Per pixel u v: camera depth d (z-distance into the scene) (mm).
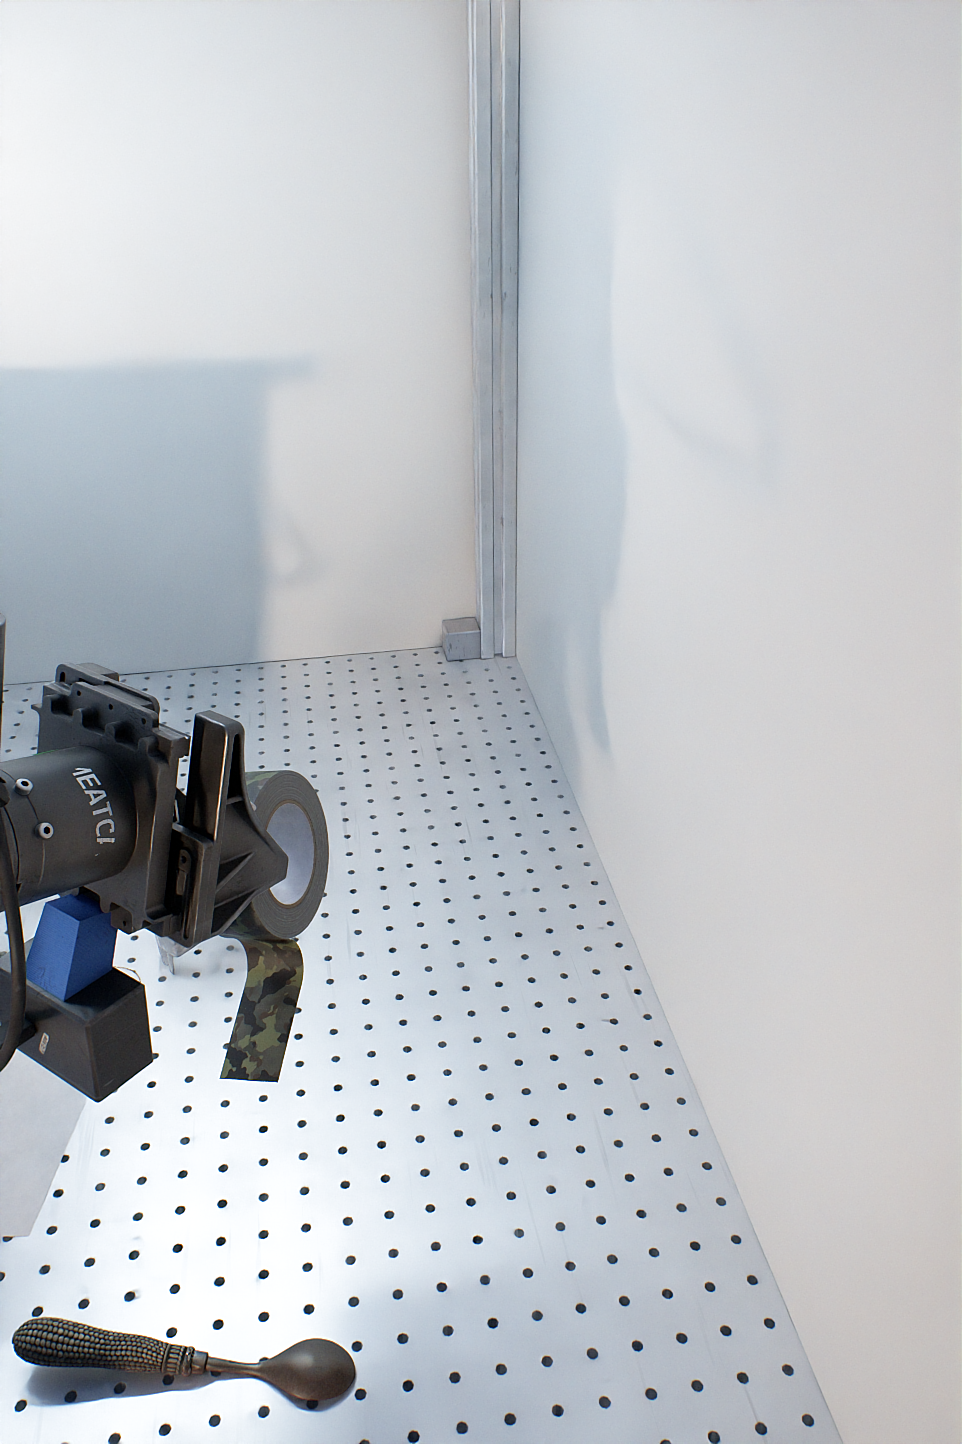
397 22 988
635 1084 768
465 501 1225
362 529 1223
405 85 1014
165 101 991
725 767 644
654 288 686
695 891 721
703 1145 726
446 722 1170
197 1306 641
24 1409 605
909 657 432
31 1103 763
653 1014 822
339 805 1048
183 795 561
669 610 717
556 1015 822
